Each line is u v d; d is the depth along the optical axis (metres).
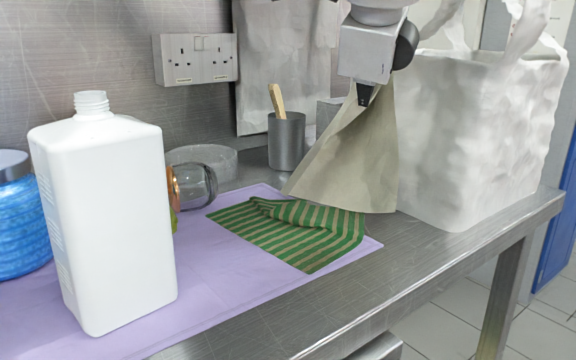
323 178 0.673
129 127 0.339
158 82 0.729
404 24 0.473
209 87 0.809
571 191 1.703
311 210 0.611
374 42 0.456
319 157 0.692
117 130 0.332
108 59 0.679
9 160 0.438
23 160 0.440
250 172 0.773
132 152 0.339
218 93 0.825
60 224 0.326
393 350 0.432
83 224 0.326
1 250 0.425
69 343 0.359
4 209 0.418
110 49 0.677
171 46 0.698
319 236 0.543
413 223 0.587
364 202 0.602
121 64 0.694
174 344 0.362
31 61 0.613
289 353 0.354
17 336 0.366
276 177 0.751
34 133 0.332
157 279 0.390
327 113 0.853
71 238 0.326
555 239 1.758
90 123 0.328
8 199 0.422
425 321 1.721
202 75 0.748
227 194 0.673
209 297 0.423
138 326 0.380
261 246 0.517
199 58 0.735
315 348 0.366
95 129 0.324
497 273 0.775
